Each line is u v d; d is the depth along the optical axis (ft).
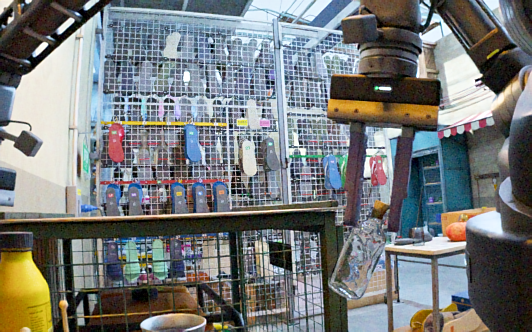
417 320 6.660
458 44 23.008
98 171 9.049
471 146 22.372
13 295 1.353
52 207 4.498
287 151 11.018
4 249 1.430
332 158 11.009
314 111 38.636
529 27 0.687
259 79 11.116
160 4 13.320
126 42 10.141
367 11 1.103
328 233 2.806
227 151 10.664
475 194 22.068
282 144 10.963
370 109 1.216
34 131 3.644
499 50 1.827
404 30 1.161
